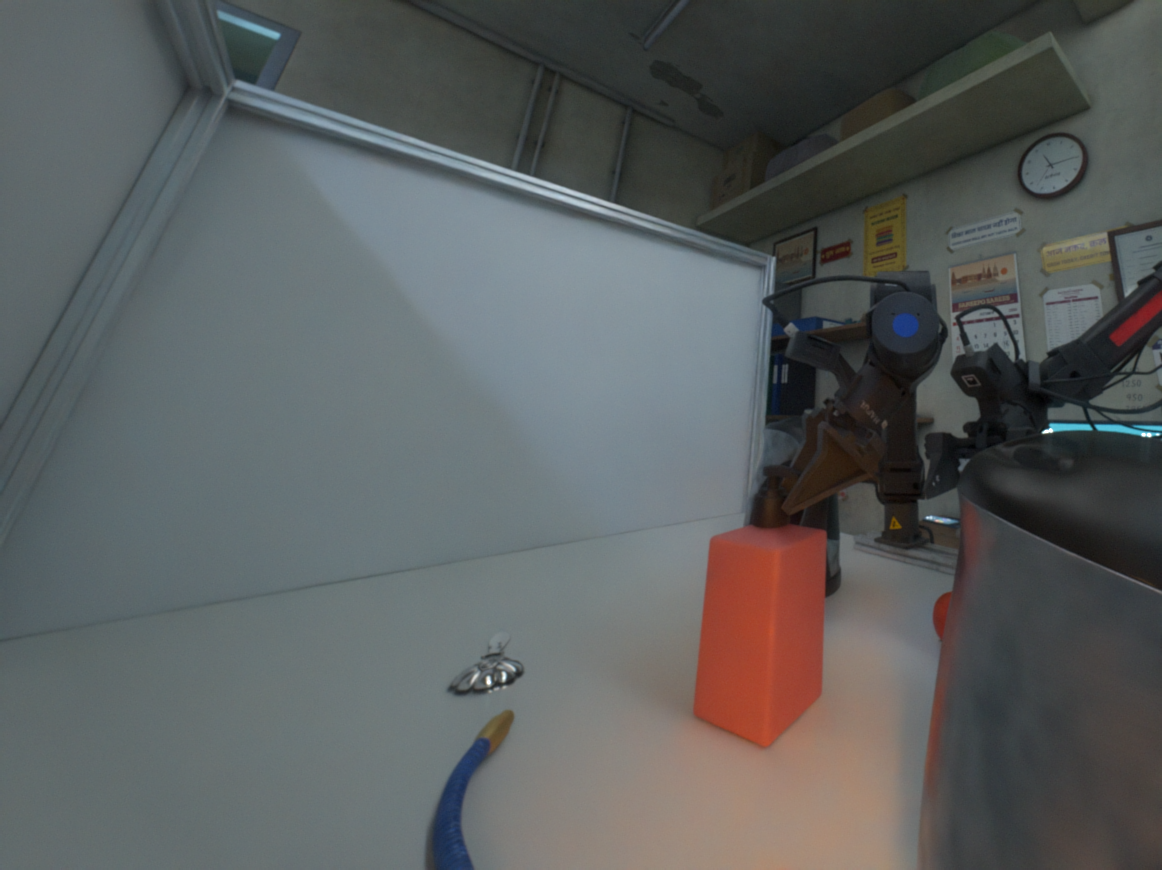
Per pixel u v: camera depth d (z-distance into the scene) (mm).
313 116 674
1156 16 1770
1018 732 104
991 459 146
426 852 247
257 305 617
